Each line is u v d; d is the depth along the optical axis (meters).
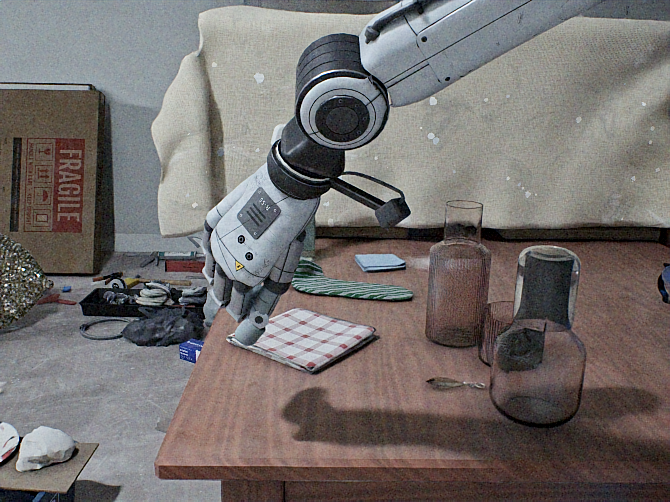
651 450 0.718
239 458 0.689
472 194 1.493
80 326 2.881
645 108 1.425
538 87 1.423
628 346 0.981
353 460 0.691
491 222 1.499
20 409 2.236
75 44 3.724
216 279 0.666
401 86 0.521
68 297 3.267
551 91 1.425
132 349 2.707
